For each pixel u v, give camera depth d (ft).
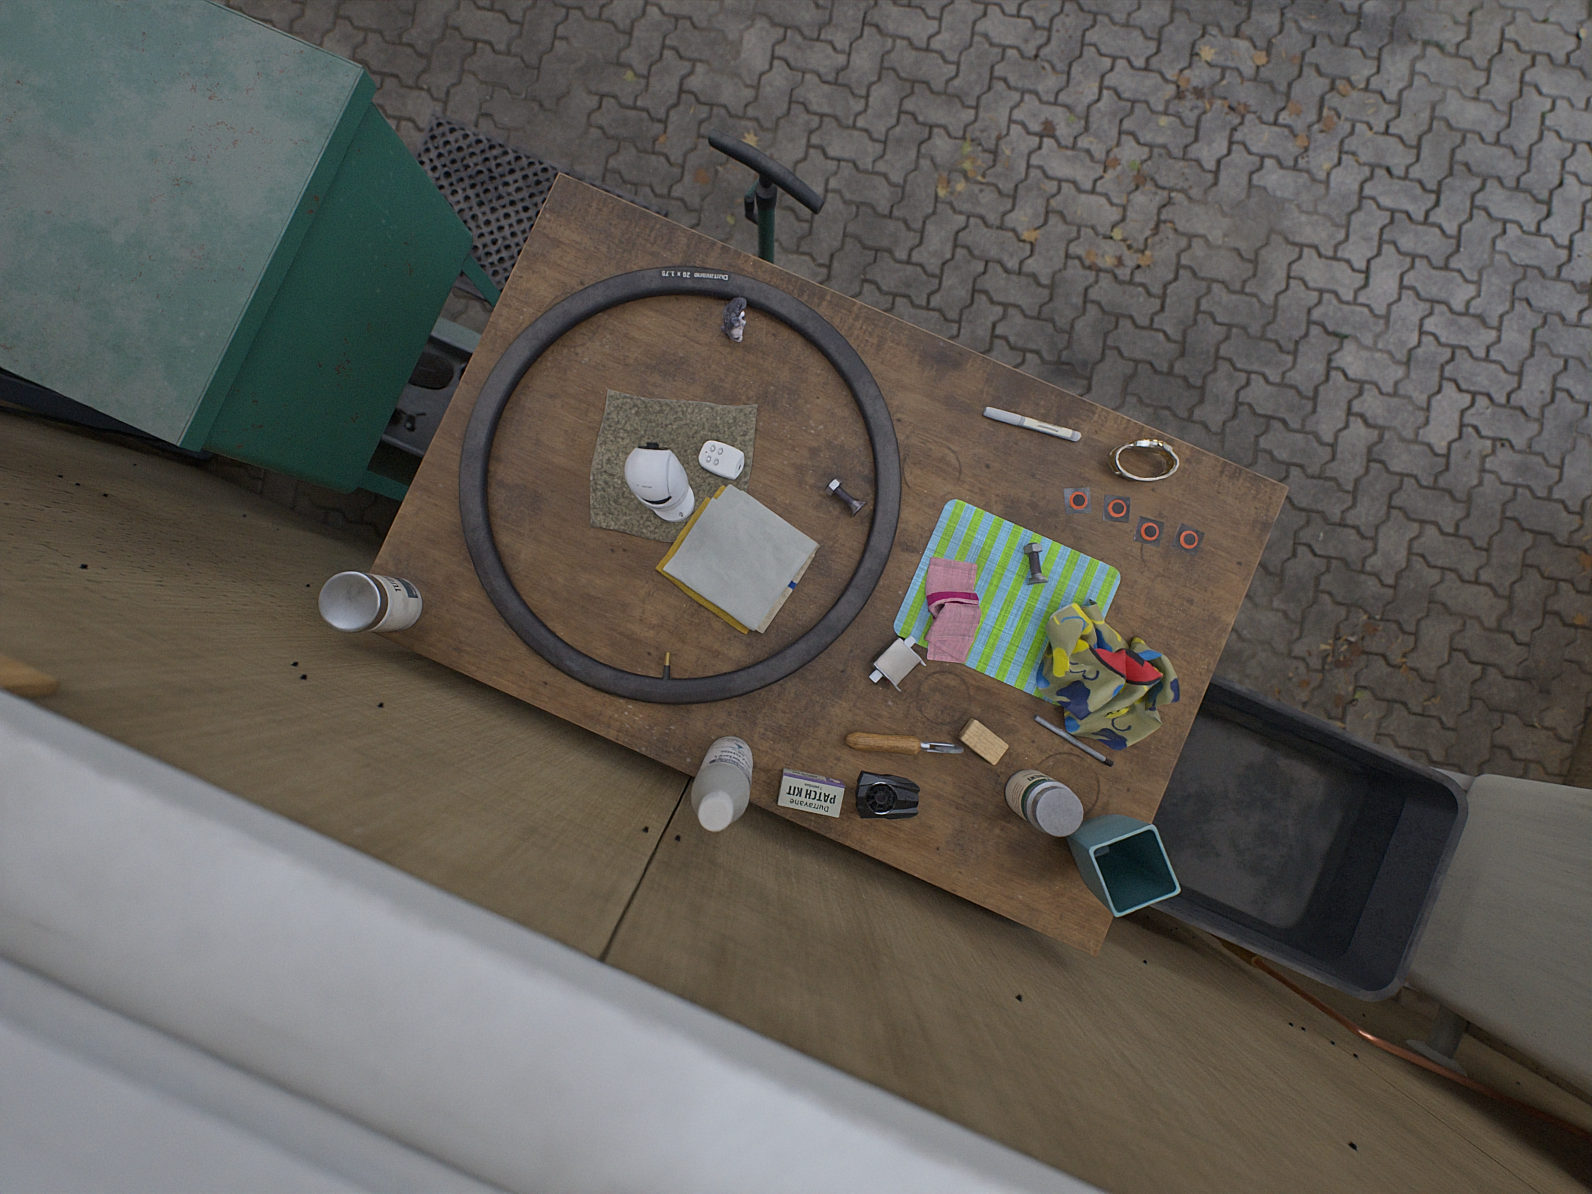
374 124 2.187
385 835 1.218
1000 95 5.135
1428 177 5.107
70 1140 0.669
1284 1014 2.912
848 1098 0.912
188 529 2.906
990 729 2.234
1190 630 2.250
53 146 2.035
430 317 2.844
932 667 2.244
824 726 2.235
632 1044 0.880
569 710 2.237
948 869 2.212
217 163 2.033
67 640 1.422
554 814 1.634
